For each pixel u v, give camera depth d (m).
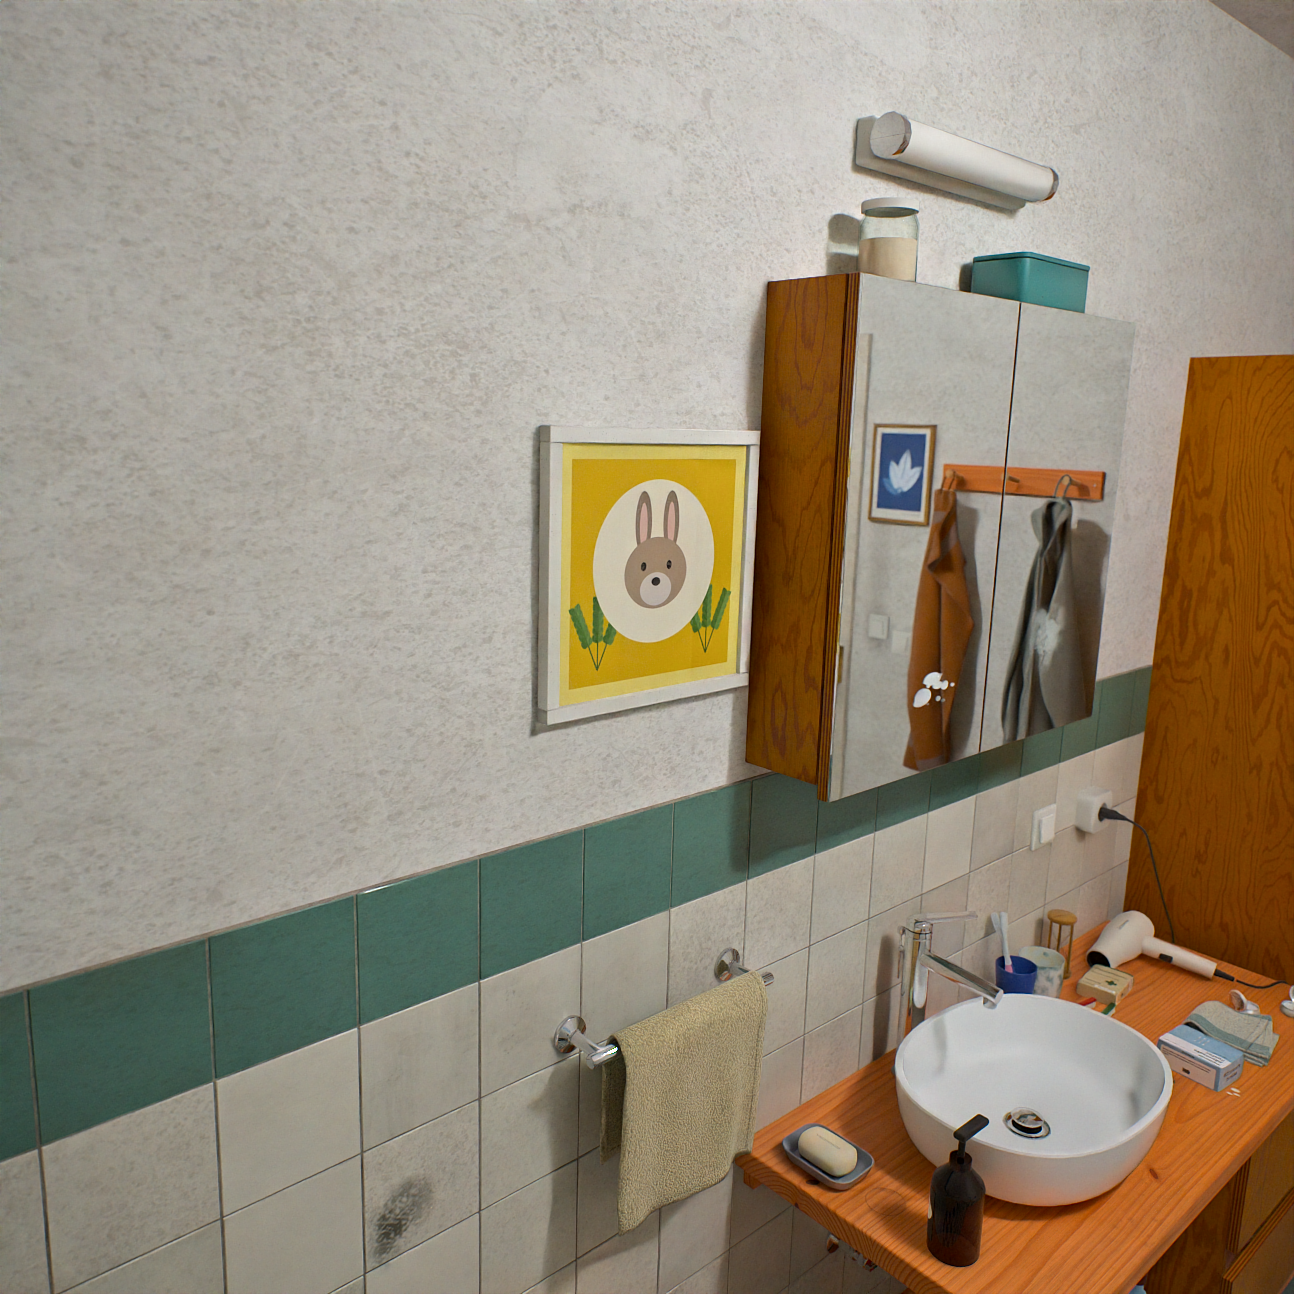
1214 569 2.255
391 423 1.062
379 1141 1.184
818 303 1.324
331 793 1.084
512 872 1.247
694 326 1.309
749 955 1.570
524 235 1.129
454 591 1.142
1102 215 1.913
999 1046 1.815
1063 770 2.150
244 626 0.997
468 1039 1.244
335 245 0.996
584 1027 1.356
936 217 1.594
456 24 1.041
